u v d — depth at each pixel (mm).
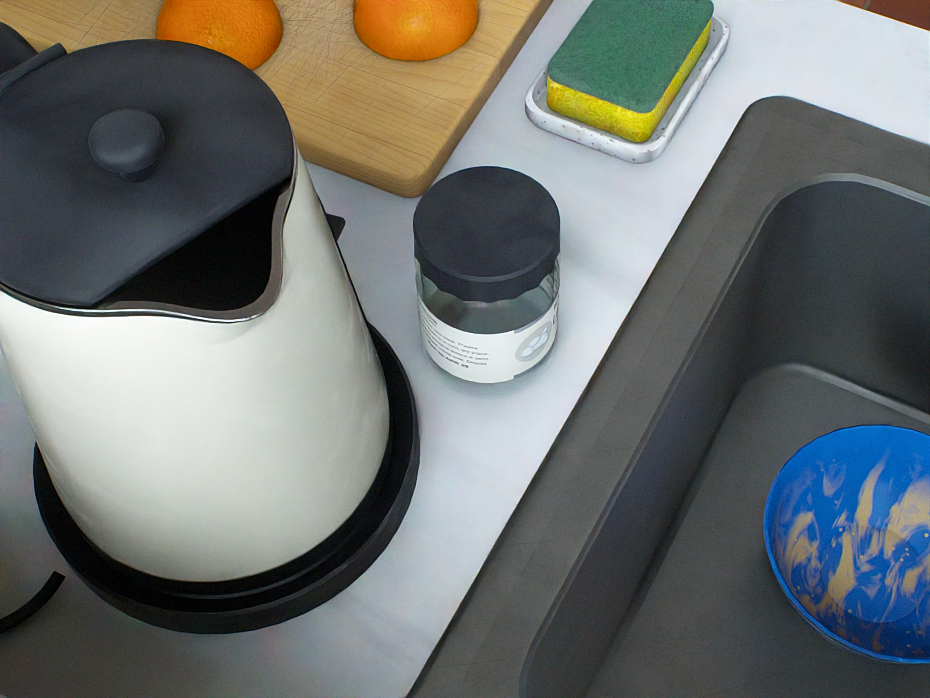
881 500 767
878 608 740
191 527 513
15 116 444
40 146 433
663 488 710
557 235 563
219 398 454
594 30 721
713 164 712
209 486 492
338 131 706
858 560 756
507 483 608
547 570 581
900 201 701
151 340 422
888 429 746
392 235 691
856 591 746
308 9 759
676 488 751
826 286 774
